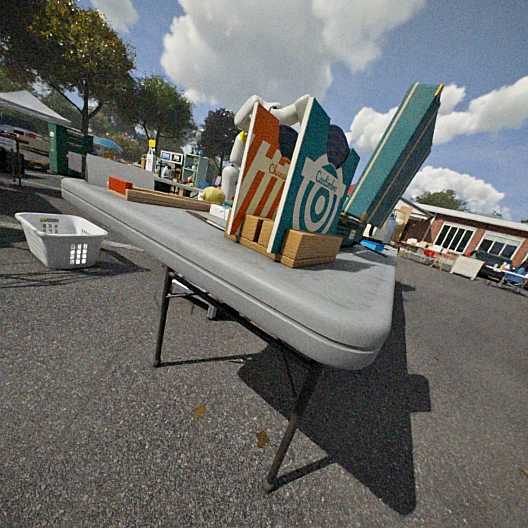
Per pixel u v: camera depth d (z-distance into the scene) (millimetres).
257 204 324
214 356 1065
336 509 623
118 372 850
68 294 1221
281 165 331
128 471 583
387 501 676
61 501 504
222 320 1378
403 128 396
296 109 877
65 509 494
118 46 24638
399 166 441
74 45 20875
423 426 994
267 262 257
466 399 1268
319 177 279
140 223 310
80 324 1033
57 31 21100
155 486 570
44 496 504
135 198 429
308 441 789
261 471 663
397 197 621
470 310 3499
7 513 468
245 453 698
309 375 500
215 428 747
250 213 320
